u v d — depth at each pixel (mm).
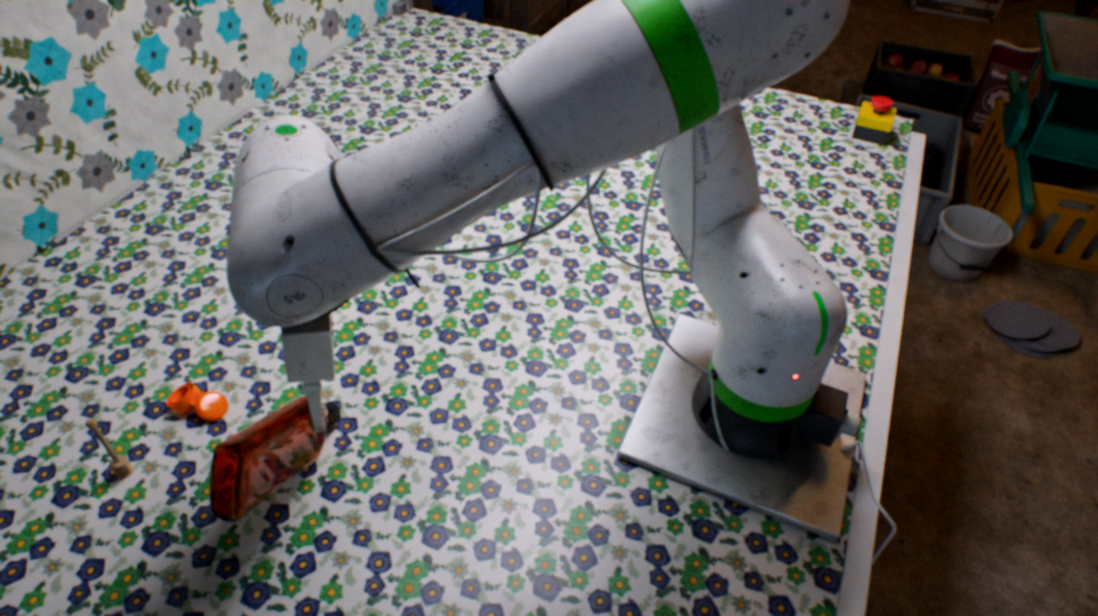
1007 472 1978
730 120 826
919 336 2336
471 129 553
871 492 926
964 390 2180
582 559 855
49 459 934
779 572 850
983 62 3749
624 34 524
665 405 1004
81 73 1184
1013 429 2081
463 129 555
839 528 877
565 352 1087
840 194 1394
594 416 1004
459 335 1107
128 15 1229
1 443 949
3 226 1143
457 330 1114
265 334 1098
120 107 1269
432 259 1230
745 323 837
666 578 842
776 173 1440
